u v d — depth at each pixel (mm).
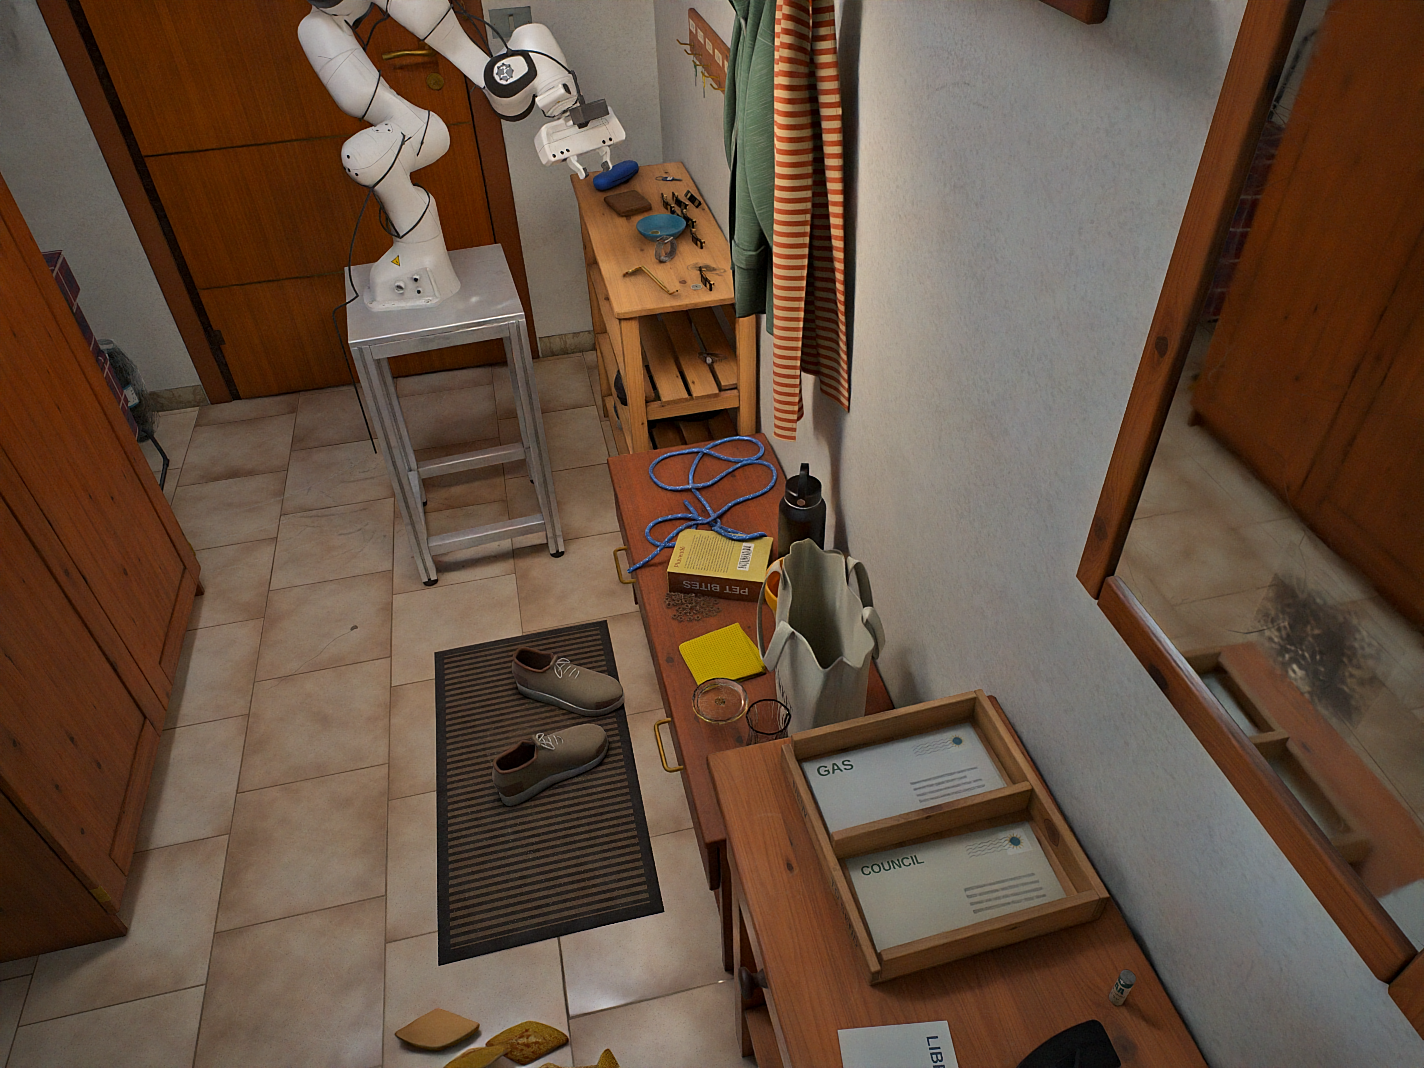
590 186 2668
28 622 1750
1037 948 1029
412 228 2173
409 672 2426
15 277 1915
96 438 2143
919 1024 973
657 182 2676
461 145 3004
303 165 2938
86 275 3012
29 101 2689
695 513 2109
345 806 2140
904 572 1595
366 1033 1777
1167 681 885
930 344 1337
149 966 1882
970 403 1246
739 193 1754
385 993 1831
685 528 2088
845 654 1619
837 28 1476
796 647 1457
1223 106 698
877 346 1540
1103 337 935
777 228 1550
